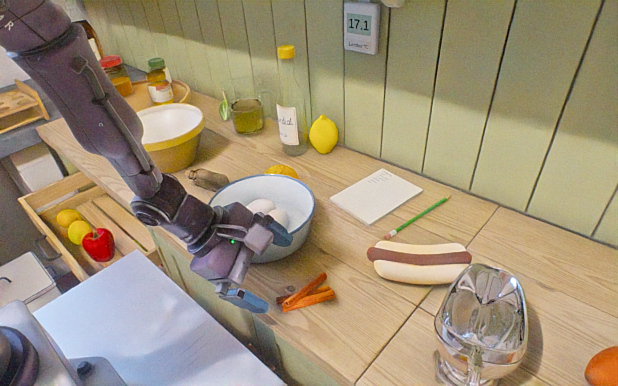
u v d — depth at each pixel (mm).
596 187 583
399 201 729
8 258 1703
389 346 509
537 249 618
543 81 562
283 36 874
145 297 710
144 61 1416
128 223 1197
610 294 543
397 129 784
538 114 588
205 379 578
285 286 601
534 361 478
